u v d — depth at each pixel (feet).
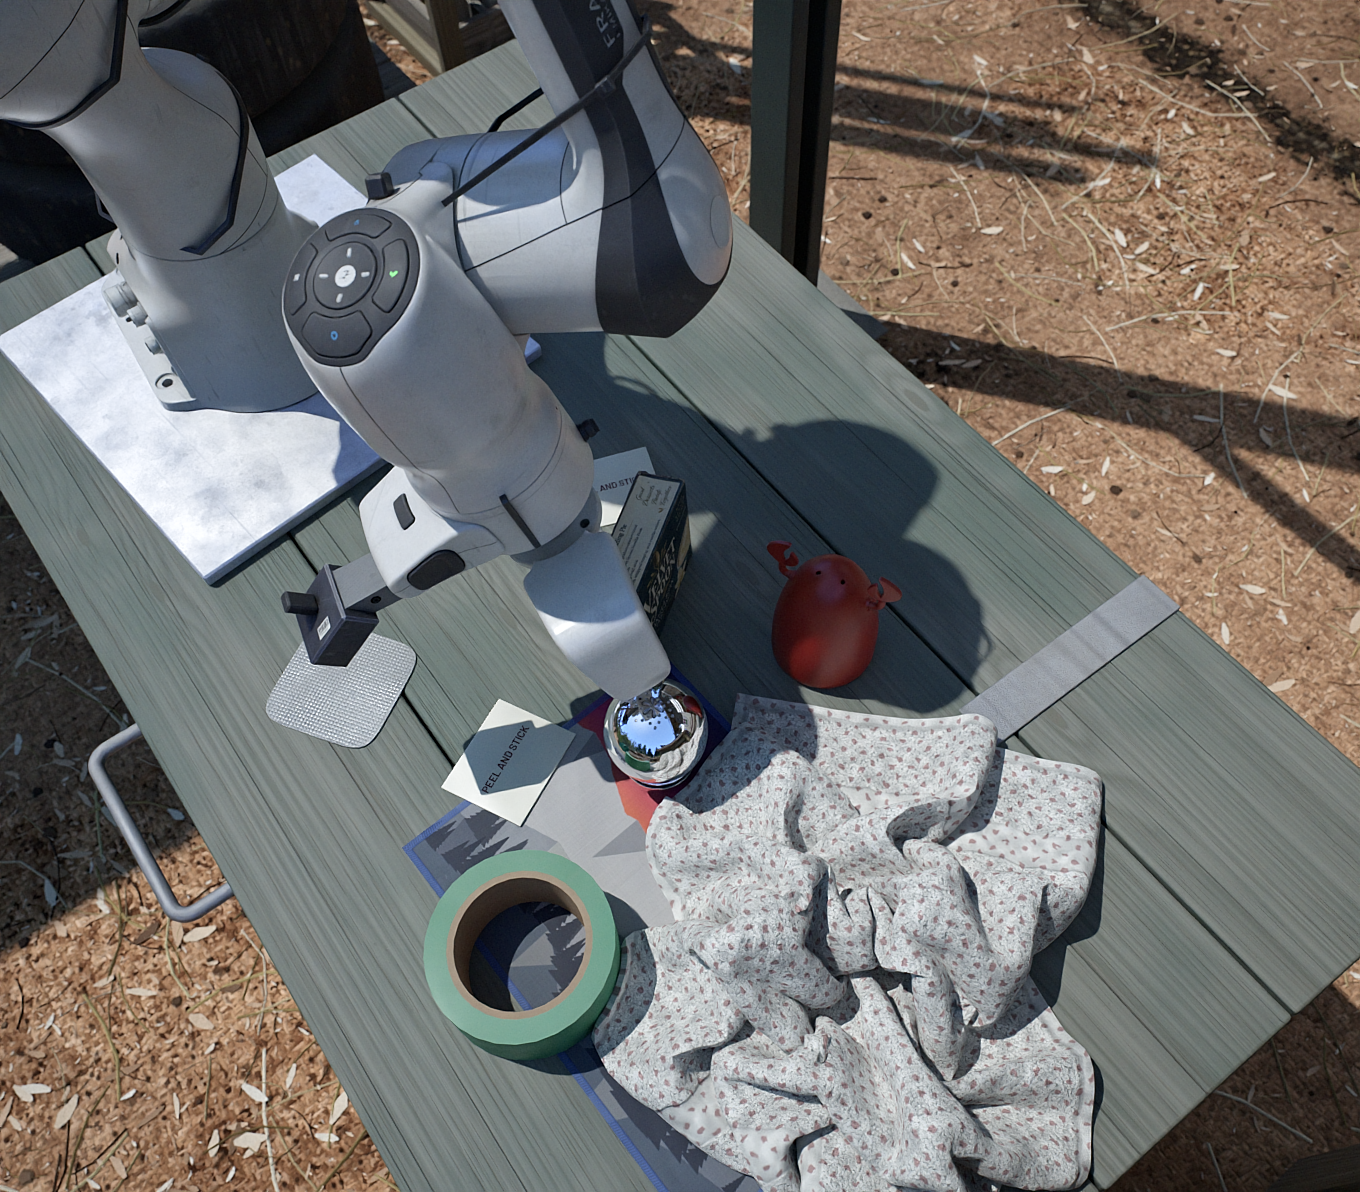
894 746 2.638
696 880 2.478
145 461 3.057
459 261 1.902
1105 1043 2.341
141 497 3.003
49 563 2.964
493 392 1.850
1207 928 2.456
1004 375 5.592
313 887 2.543
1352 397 5.455
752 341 3.241
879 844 2.392
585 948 2.299
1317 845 2.518
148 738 2.726
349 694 2.755
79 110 2.305
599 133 1.721
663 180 1.785
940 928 2.215
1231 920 2.448
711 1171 2.251
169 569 2.944
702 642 2.796
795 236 5.345
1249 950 2.419
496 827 2.589
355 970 2.455
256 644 2.833
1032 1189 2.144
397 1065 2.363
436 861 2.557
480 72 3.815
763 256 3.392
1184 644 2.753
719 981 2.268
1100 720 2.668
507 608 2.859
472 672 2.778
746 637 2.799
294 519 2.969
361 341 1.701
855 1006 2.361
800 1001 2.266
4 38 2.107
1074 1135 2.246
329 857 2.573
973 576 2.859
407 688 2.763
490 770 2.649
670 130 1.798
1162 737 2.644
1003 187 6.184
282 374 3.068
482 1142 2.291
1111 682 2.712
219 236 2.697
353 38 5.496
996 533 2.916
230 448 3.069
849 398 3.135
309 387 3.128
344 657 2.281
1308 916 2.448
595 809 2.601
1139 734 2.649
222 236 2.727
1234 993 2.380
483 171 1.805
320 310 1.725
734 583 2.872
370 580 2.226
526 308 1.938
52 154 4.854
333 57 5.393
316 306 1.730
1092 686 2.709
